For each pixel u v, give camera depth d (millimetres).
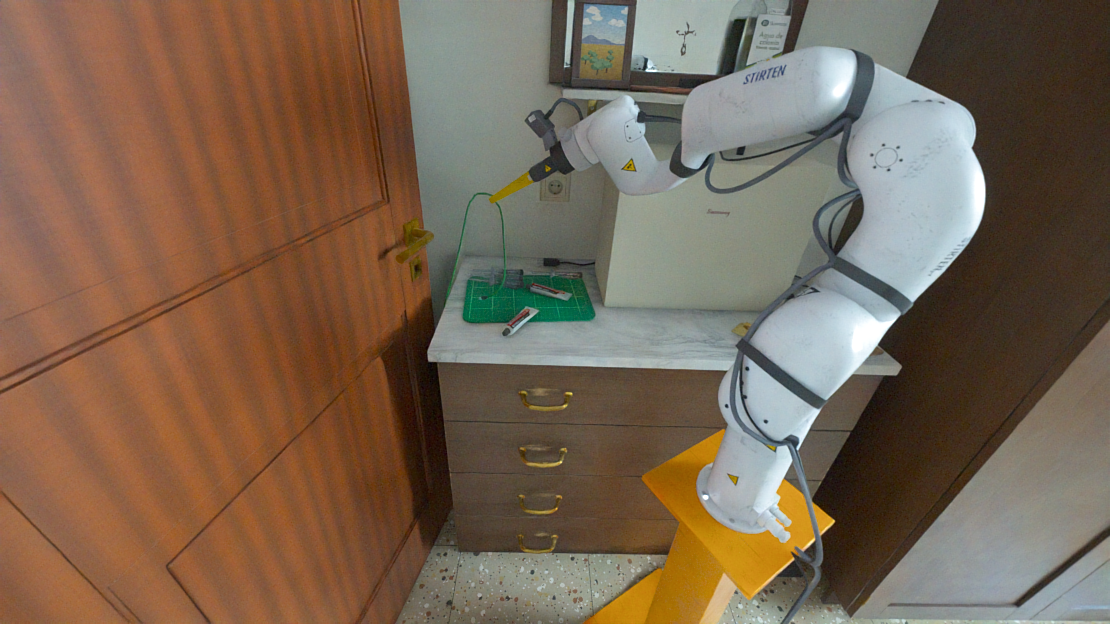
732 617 1171
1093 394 717
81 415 380
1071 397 709
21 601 360
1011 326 757
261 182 523
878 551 1025
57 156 340
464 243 1202
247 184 505
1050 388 699
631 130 606
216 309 488
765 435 483
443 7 919
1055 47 706
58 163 341
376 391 853
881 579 1016
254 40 484
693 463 750
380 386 864
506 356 811
